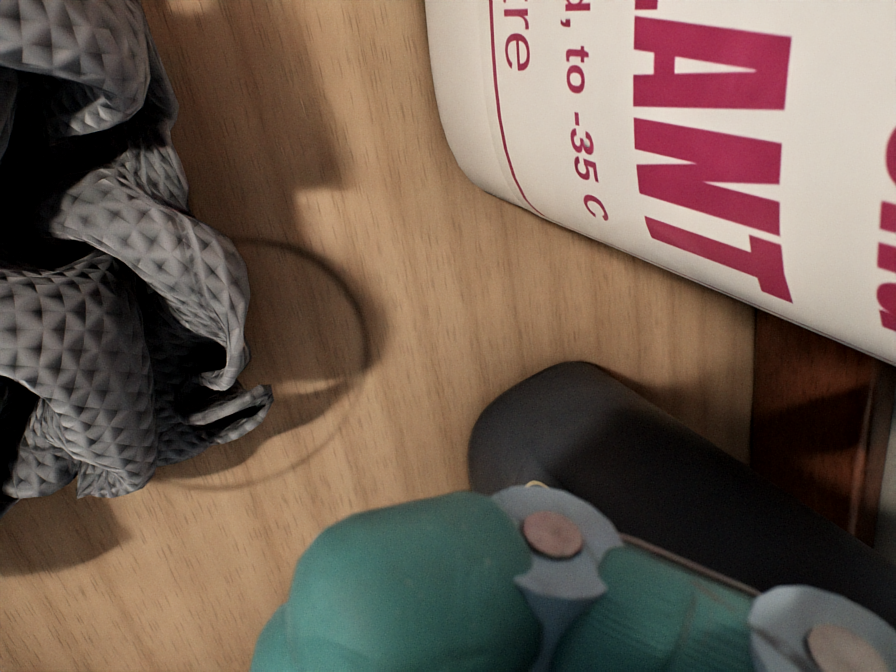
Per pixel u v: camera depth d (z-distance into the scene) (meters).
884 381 0.244
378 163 0.195
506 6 0.146
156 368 0.178
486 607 0.061
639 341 0.260
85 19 0.110
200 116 0.171
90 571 0.200
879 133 0.083
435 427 0.234
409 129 0.195
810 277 0.101
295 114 0.181
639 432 0.201
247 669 0.236
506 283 0.226
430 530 0.063
